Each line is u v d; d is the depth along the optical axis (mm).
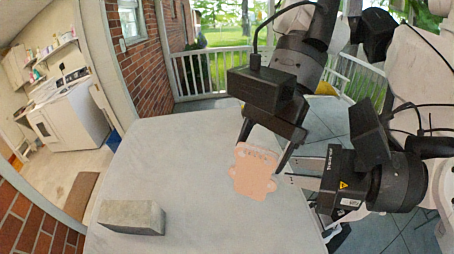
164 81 2004
